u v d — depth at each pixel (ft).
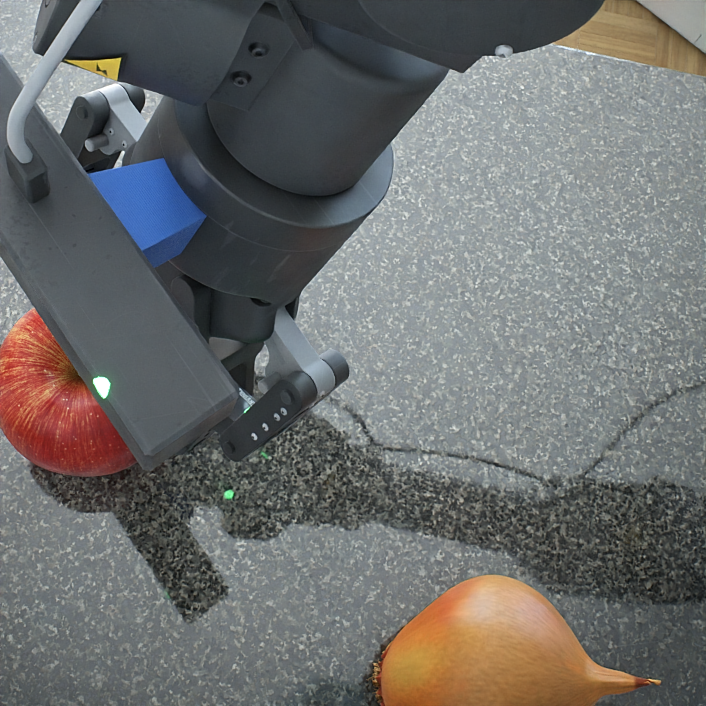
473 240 1.756
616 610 1.506
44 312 1.000
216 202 1.065
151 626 1.473
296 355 1.230
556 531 1.552
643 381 1.660
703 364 1.676
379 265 1.729
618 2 5.768
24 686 1.432
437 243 1.751
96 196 1.015
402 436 1.606
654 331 1.697
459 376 1.652
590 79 1.907
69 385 1.422
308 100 0.982
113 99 1.324
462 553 1.533
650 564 1.536
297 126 1.006
